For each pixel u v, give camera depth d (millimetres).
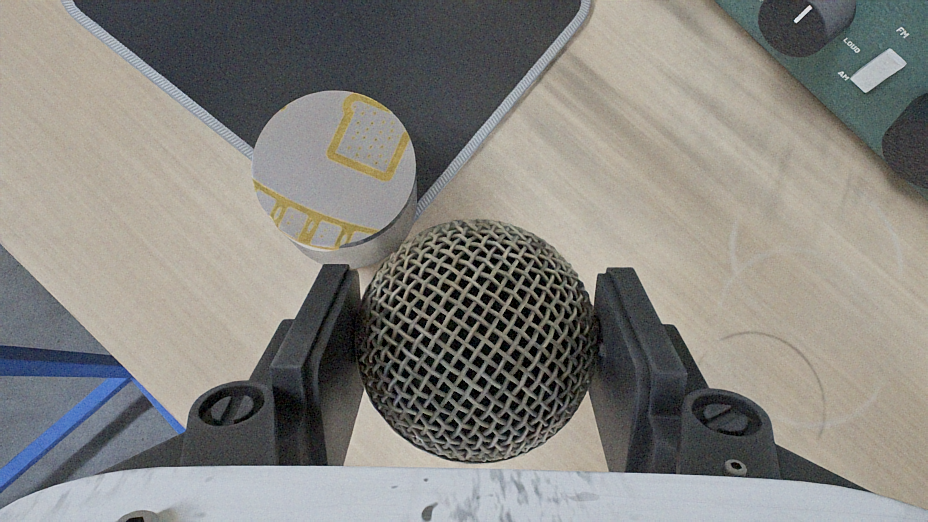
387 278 120
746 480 60
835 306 284
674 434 94
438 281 116
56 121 281
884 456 271
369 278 274
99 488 60
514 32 299
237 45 289
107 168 278
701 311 280
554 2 303
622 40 306
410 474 60
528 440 117
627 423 104
